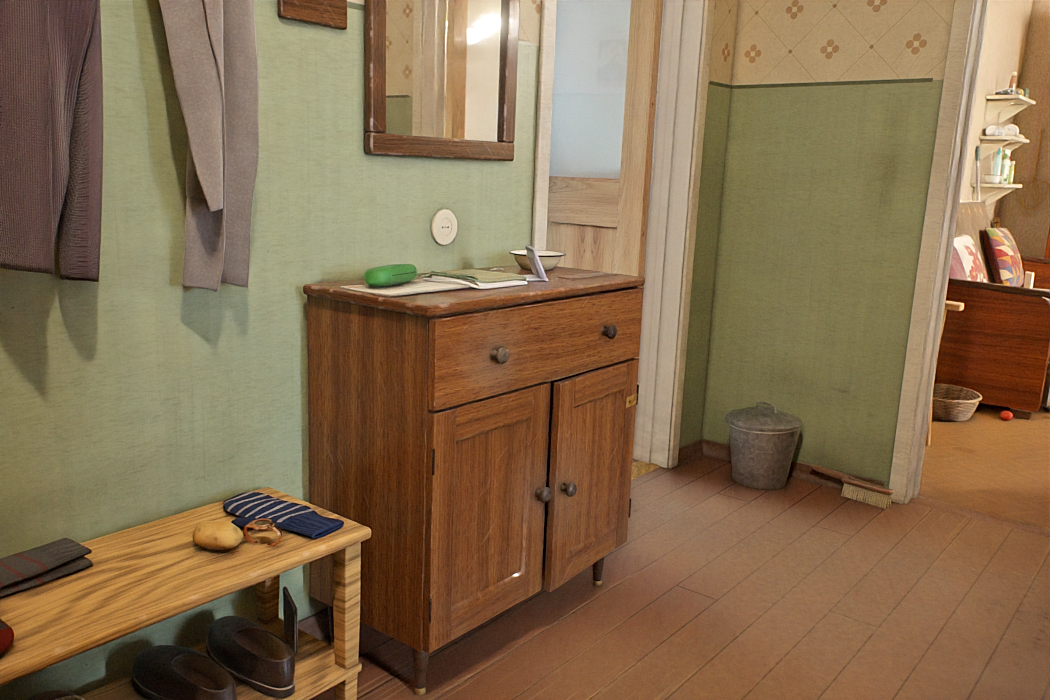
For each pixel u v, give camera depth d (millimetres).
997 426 3938
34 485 1449
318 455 1830
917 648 2038
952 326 4215
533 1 2223
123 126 1469
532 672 1872
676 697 1805
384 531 1730
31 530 1457
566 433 1916
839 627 2115
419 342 1597
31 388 1421
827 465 3091
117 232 1488
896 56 2778
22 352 1402
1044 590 2361
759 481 3009
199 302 1626
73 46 1285
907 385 2874
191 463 1667
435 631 1703
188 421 1648
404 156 1964
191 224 1526
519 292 1769
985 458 3471
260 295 1727
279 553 1473
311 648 1692
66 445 1479
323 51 1753
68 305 1445
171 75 1519
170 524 1573
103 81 1434
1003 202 6839
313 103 1754
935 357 2889
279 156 1711
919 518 2822
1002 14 5932
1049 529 2768
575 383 1916
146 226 1526
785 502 2910
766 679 1884
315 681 1586
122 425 1549
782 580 2346
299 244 1780
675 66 2953
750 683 1866
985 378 4157
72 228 1361
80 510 1515
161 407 1601
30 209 1255
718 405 3323
